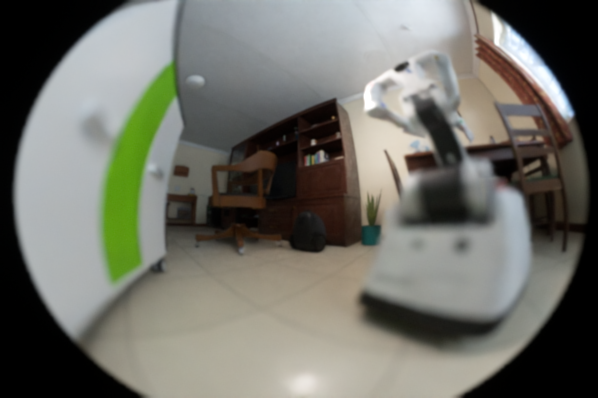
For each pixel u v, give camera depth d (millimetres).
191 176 3294
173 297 336
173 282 447
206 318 276
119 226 247
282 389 71
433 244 251
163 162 564
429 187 295
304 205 1678
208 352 143
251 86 1728
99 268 125
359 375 97
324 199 1534
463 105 1019
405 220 374
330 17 629
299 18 660
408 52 908
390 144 1636
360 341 208
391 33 698
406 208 350
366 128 1838
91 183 140
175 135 641
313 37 931
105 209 192
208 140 3255
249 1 364
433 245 250
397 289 263
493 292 91
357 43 959
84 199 120
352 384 75
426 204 302
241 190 2642
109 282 139
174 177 2962
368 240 1377
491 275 114
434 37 523
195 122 2429
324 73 1520
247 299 434
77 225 93
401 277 273
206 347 158
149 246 422
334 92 1903
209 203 1223
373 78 1511
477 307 99
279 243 1464
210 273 636
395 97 1587
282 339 234
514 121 528
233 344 192
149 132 365
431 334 157
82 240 99
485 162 212
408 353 124
